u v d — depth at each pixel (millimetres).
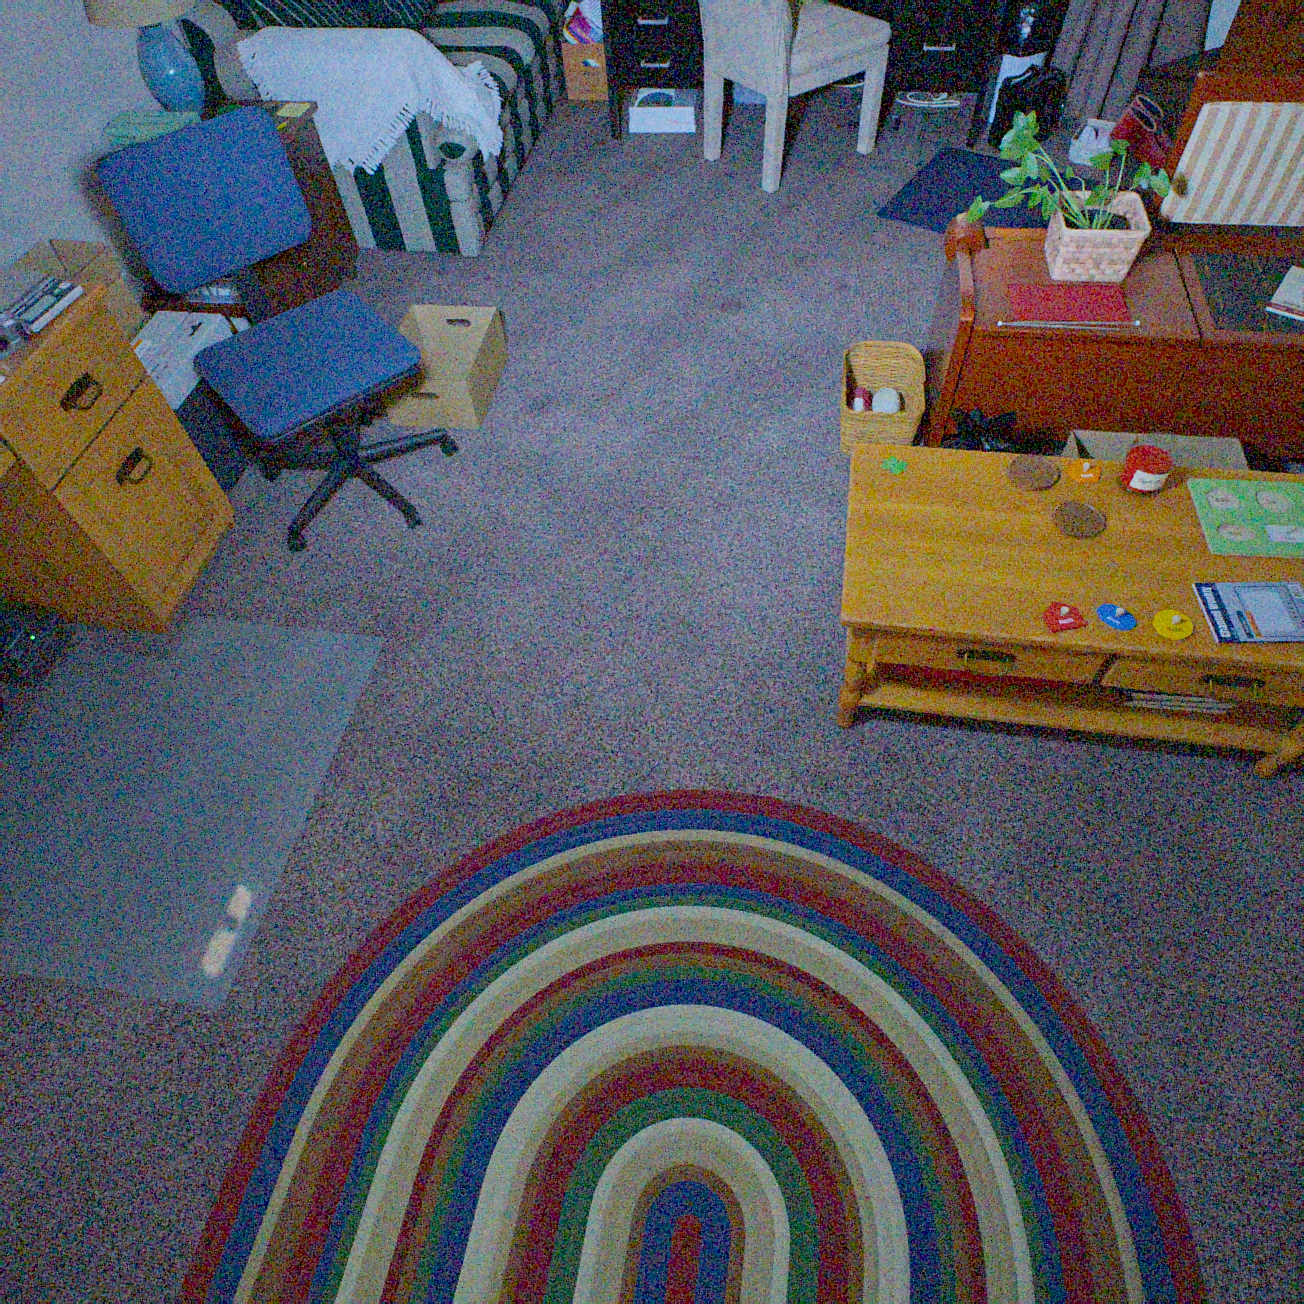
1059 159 3466
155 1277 1438
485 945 1731
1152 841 1787
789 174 3511
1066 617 1567
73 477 1888
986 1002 1618
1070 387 2201
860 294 2990
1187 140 2088
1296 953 1642
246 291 2265
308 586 2328
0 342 1716
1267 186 2129
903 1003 1623
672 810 1881
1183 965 1641
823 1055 1578
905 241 3172
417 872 1832
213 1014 1683
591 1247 1426
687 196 3450
